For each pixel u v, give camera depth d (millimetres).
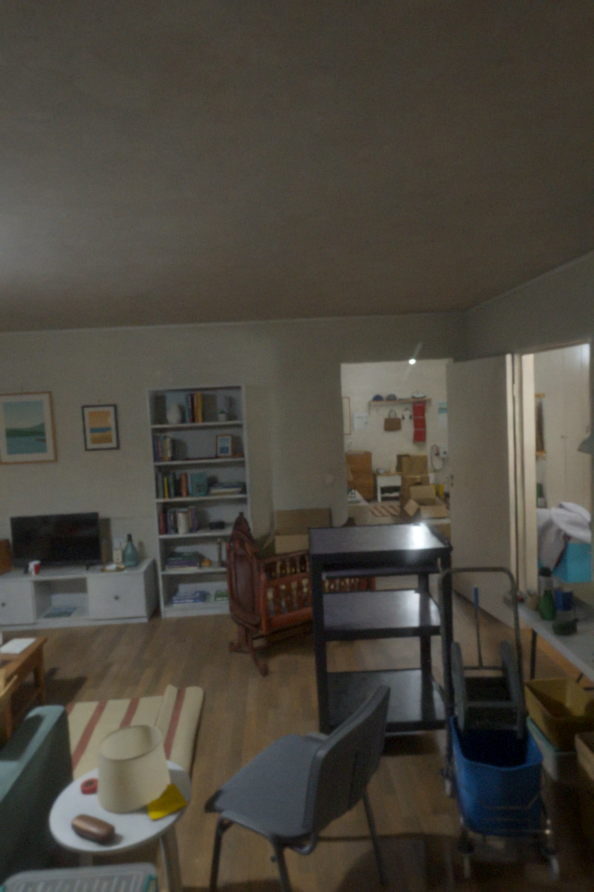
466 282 3805
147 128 1481
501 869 2162
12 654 3281
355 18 1090
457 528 5108
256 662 3854
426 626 2782
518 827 2156
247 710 3384
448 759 2492
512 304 4176
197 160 1692
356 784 1814
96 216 2135
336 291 3894
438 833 2358
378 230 2506
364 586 4192
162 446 4863
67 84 1261
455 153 1735
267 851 2309
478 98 1413
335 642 4267
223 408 5097
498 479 4382
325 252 2838
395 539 2967
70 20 1053
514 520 4265
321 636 2782
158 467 5036
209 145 1598
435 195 2097
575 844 2261
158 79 1261
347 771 1753
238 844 2354
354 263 3104
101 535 5170
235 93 1335
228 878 2186
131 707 3469
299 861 2251
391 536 3034
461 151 1723
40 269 2879
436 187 2016
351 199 2095
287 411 5156
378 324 5132
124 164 1693
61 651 4351
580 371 5984
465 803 2213
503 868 2166
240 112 1424
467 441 4824
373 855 2261
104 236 2387
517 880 2109
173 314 4512
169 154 1642
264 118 1461
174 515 4961
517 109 1479
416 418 9891
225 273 3185
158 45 1141
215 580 5208
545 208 2312
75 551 4930
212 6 1037
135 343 5057
